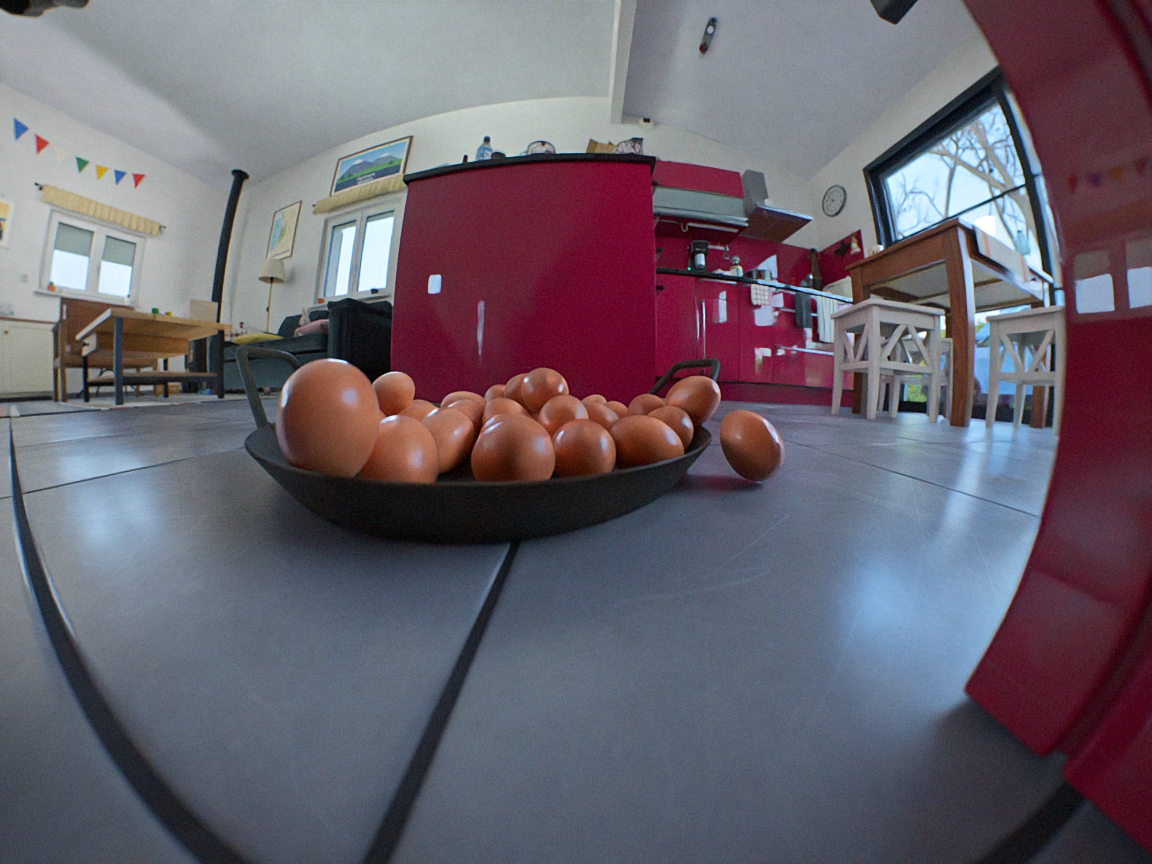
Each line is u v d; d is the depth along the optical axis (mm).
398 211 2479
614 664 54
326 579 71
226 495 108
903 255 698
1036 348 461
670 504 151
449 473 190
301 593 62
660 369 1846
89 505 52
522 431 131
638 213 825
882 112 1008
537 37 1494
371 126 2248
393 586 75
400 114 2182
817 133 1511
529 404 248
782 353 1764
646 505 151
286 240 2548
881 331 870
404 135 2341
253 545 76
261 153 2048
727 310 1771
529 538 115
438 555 96
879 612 51
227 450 192
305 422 76
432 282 895
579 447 156
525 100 2220
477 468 134
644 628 65
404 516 89
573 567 95
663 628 64
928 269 629
